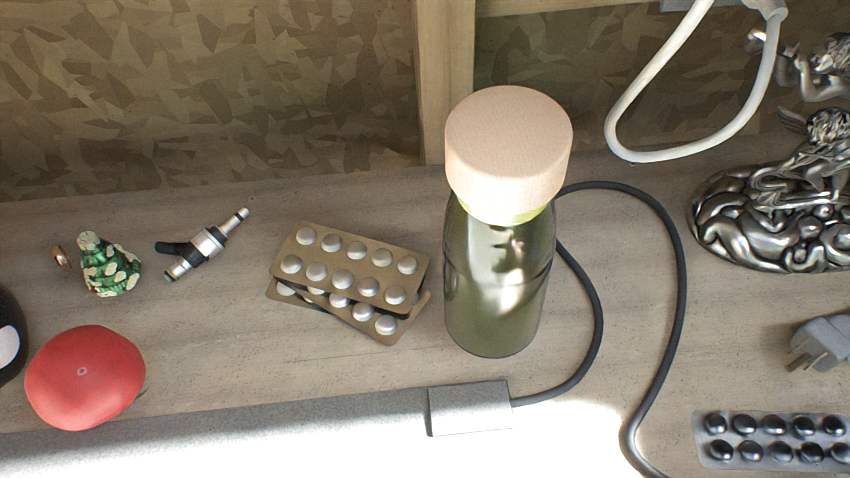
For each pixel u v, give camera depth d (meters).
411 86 0.636
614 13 0.592
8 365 0.477
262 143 0.680
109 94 0.614
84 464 0.459
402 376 0.487
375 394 0.477
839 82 0.421
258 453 0.459
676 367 0.486
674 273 0.526
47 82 0.598
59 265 0.527
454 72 0.507
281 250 0.534
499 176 0.329
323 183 0.579
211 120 0.649
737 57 0.648
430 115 0.541
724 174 0.560
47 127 0.639
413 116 0.668
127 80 0.603
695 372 0.484
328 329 0.508
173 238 0.554
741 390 0.477
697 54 0.640
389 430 0.464
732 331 0.500
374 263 0.525
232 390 0.486
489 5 0.493
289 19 0.566
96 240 0.485
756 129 0.733
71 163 0.680
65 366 0.424
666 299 0.514
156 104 0.628
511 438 0.459
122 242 0.553
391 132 0.683
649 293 0.517
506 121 0.347
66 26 0.555
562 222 0.552
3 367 0.474
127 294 0.528
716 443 0.452
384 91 0.638
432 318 0.510
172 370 0.495
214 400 0.482
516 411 0.472
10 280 0.538
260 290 0.527
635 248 0.538
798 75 0.414
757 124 0.727
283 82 0.619
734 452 0.455
